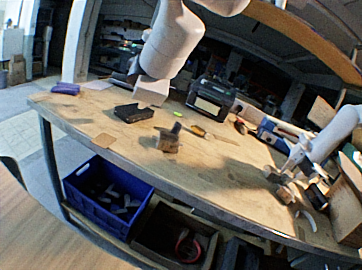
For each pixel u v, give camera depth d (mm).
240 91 3387
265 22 549
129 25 4324
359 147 398
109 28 4858
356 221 145
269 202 301
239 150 491
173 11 137
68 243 131
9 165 698
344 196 242
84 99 492
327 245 183
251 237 851
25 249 102
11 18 2076
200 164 361
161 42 185
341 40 613
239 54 5484
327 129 256
